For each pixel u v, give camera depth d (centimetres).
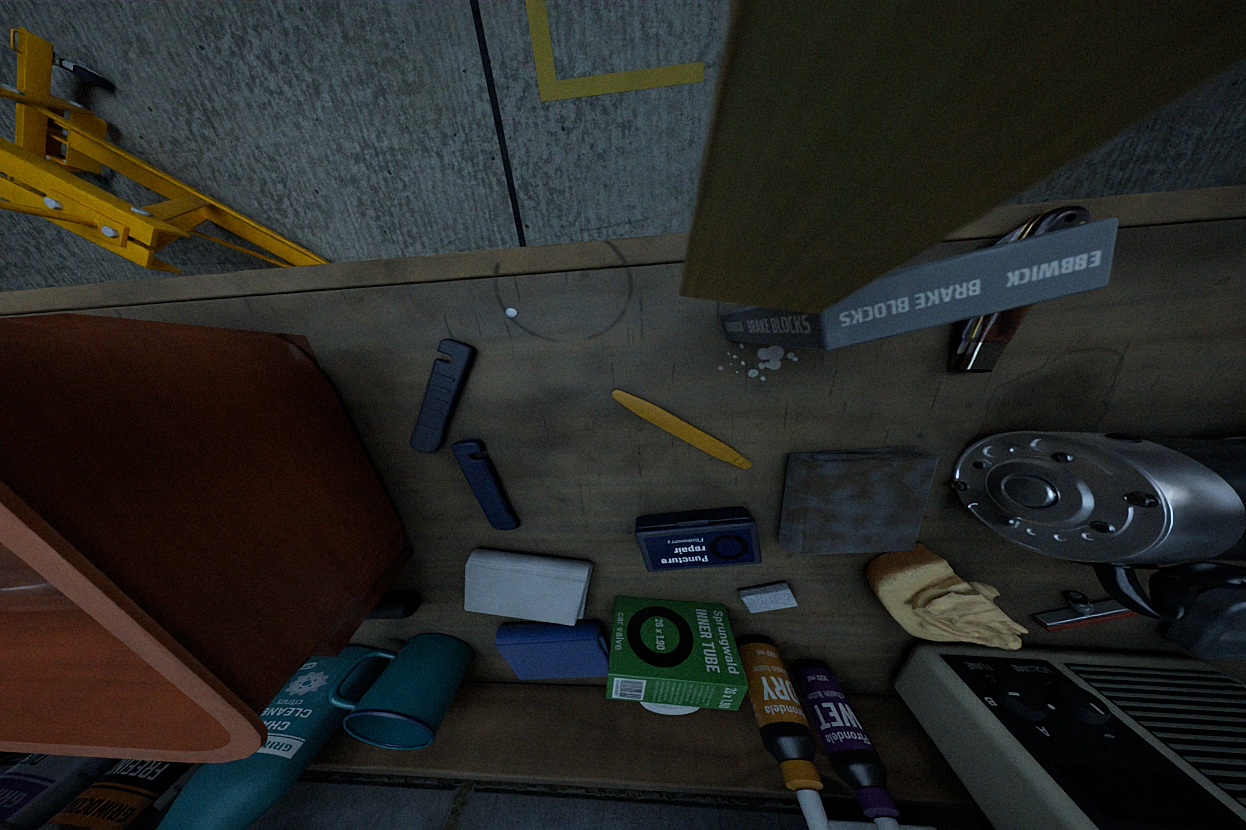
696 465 24.1
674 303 19.3
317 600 19.7
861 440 22.4
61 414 11.4
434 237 97.3
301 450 19.9
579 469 24.9
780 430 22.4
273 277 20.1
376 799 30.4
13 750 17.9
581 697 36.3
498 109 83.6
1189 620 26.2
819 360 20.2
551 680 37.7
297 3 77.6
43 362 11.5
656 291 19.1
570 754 31.4
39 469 10.8
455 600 32.6
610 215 92.1
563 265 18.8
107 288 21.1
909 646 31.3
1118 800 19.5
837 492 21.8
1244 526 13.4
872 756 25.4
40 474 10.8
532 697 36.6
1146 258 17.0
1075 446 16.6
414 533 28.9
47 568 10.5
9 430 10.3
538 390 22.3
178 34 81.3
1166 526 13.6
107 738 17.4
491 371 21.9
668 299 19.3
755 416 22.1
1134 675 26.6
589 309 19.8
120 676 20.6
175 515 13.9
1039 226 15.7
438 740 33.1
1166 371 19.3
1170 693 25.3
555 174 88.8
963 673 26.9
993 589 22.5
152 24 80.8
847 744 26.1
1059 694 24.4
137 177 87.9
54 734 17.8
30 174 55.5
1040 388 20.1
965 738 25.0
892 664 32.6
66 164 87.4
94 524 11.8
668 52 77.2
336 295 20.4
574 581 27.2
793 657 33.1
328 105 85.4
